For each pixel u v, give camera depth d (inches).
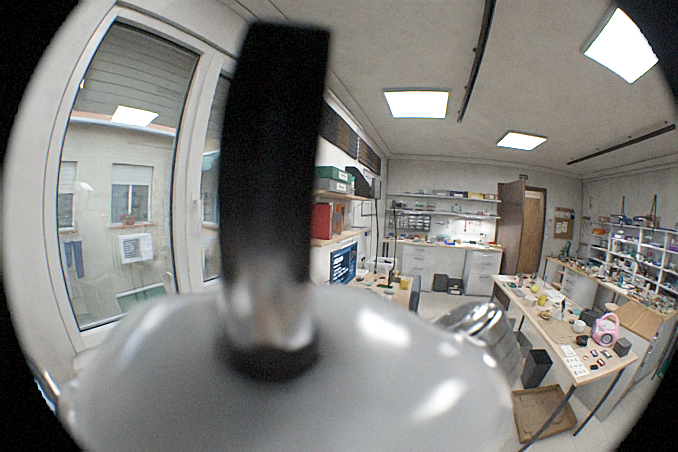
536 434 18.52
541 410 29.77
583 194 108.80
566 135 61.76
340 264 59.50
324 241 51.62
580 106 37.00
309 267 2.32
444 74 51.61
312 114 2.05
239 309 1.97
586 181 102.46
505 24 23.62
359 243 109.59
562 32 15.68
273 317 2.06
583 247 107.11
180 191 25.04
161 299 3.37
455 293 138.13
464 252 153.16
